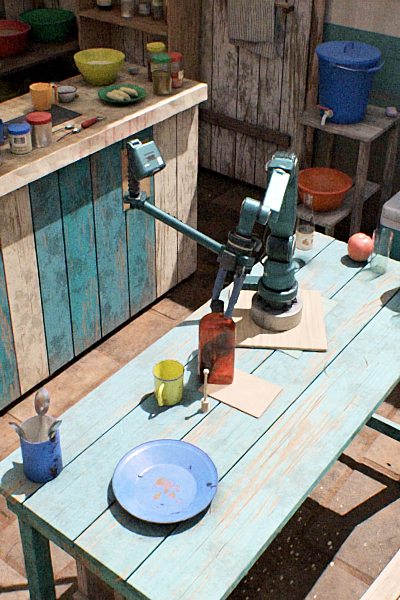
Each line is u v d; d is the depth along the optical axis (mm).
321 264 2431
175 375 1913
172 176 3365
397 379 1980
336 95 3514
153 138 3178
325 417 1851
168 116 3160
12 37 4410
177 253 3587
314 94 4008
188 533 1562
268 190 1810
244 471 1704
